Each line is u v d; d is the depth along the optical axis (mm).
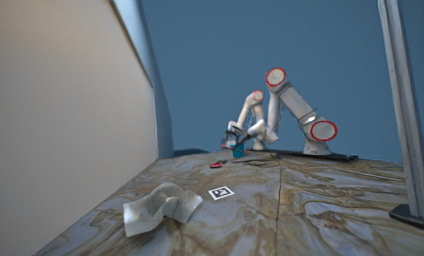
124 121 611
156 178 617
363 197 291
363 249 168
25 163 208
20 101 208
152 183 542
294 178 450
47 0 267
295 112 706
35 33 239
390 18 218
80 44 355
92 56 404
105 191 418
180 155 8368
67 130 292
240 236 209
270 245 187
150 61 2189
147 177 652
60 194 264
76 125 319
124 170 571
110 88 502
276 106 874
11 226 186
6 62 194
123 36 681
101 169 406
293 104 698
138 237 228
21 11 219
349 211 247
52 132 257
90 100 379
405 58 204
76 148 314
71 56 320
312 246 179
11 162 191
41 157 233
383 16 222
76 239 237
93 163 371
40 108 237
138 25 1510
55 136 262
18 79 207
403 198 273
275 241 193
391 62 217
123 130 592
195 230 233
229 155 1205
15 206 192
